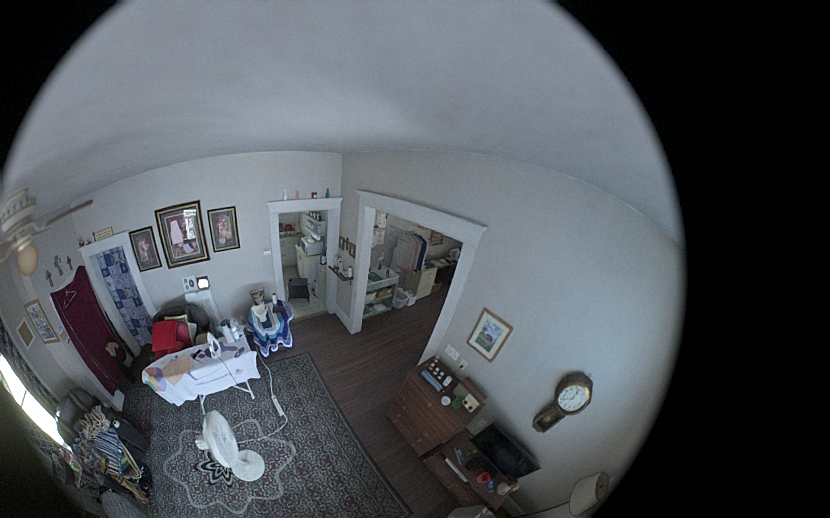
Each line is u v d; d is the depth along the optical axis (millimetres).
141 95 204
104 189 1246
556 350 727
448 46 164
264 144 1607
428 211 1567
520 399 944
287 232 5280
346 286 3400
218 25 105
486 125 506
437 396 1398
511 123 386
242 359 1915
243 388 2378
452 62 213
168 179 1753
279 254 2955
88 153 287
